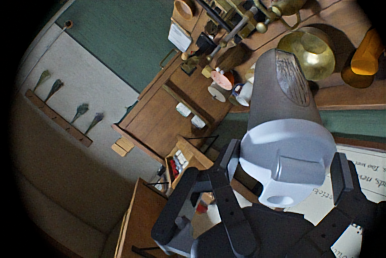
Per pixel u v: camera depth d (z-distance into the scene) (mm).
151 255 519
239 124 1008
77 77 1562
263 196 158
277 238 86
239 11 474
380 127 347
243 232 84
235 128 1015
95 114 1638
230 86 968
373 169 301
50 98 1504
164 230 99
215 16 500
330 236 75
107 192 1720
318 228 80
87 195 1665
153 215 781
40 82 1421
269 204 172
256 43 629
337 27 375
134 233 570
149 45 1725
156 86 1135
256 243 85
